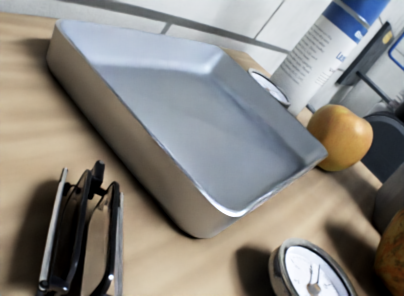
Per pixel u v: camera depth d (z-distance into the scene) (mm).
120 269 131
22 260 130
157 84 311
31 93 207
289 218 281
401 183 389
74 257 113
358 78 1644
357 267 288
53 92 221
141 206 195
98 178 156
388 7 1144
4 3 251
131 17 371
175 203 191
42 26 273
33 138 182
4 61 212
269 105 386
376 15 425
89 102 213
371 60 1549
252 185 278
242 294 188
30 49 239
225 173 267
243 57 584
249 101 394
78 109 224
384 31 1289
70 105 222
